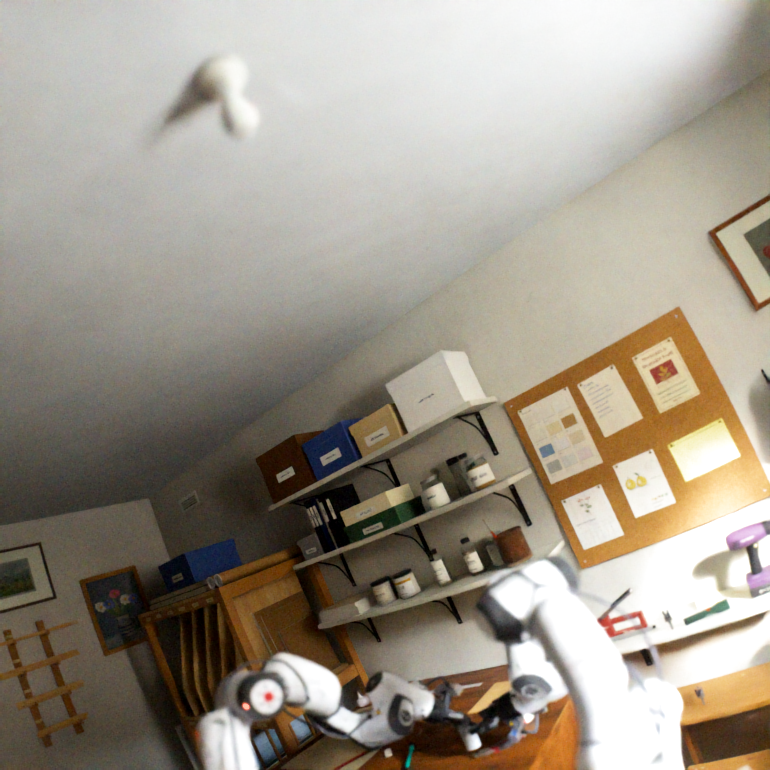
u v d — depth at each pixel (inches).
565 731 50.46
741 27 42.08
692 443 59.97
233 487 112.04
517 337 74.13
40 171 29.46
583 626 31.23
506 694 47.99
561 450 70.09
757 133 53.59
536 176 58.87
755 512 55.63
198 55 27.41
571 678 30.26
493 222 66.32
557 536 71.01
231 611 77.74
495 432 76.44
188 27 25.27
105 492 110.91
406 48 33.53
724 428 57.64
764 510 54.98
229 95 28.16
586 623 31.45
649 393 63.15
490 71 38.89
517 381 74.30
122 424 77.60
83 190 33.00
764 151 53.34
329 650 92.89
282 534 103.39
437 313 81.61
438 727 60.79
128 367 61.25
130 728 98.12
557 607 32.19
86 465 88.06
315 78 33.16
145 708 103.46
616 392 65.61
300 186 44.10
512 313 74.46
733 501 56.88
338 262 60.02
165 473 117.28
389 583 81.65
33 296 40.56
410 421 75.04
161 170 35.03
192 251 46.02
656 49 42.37
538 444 72.04
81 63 24.05
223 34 26.77
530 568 37.16
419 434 74.14
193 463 119.32
